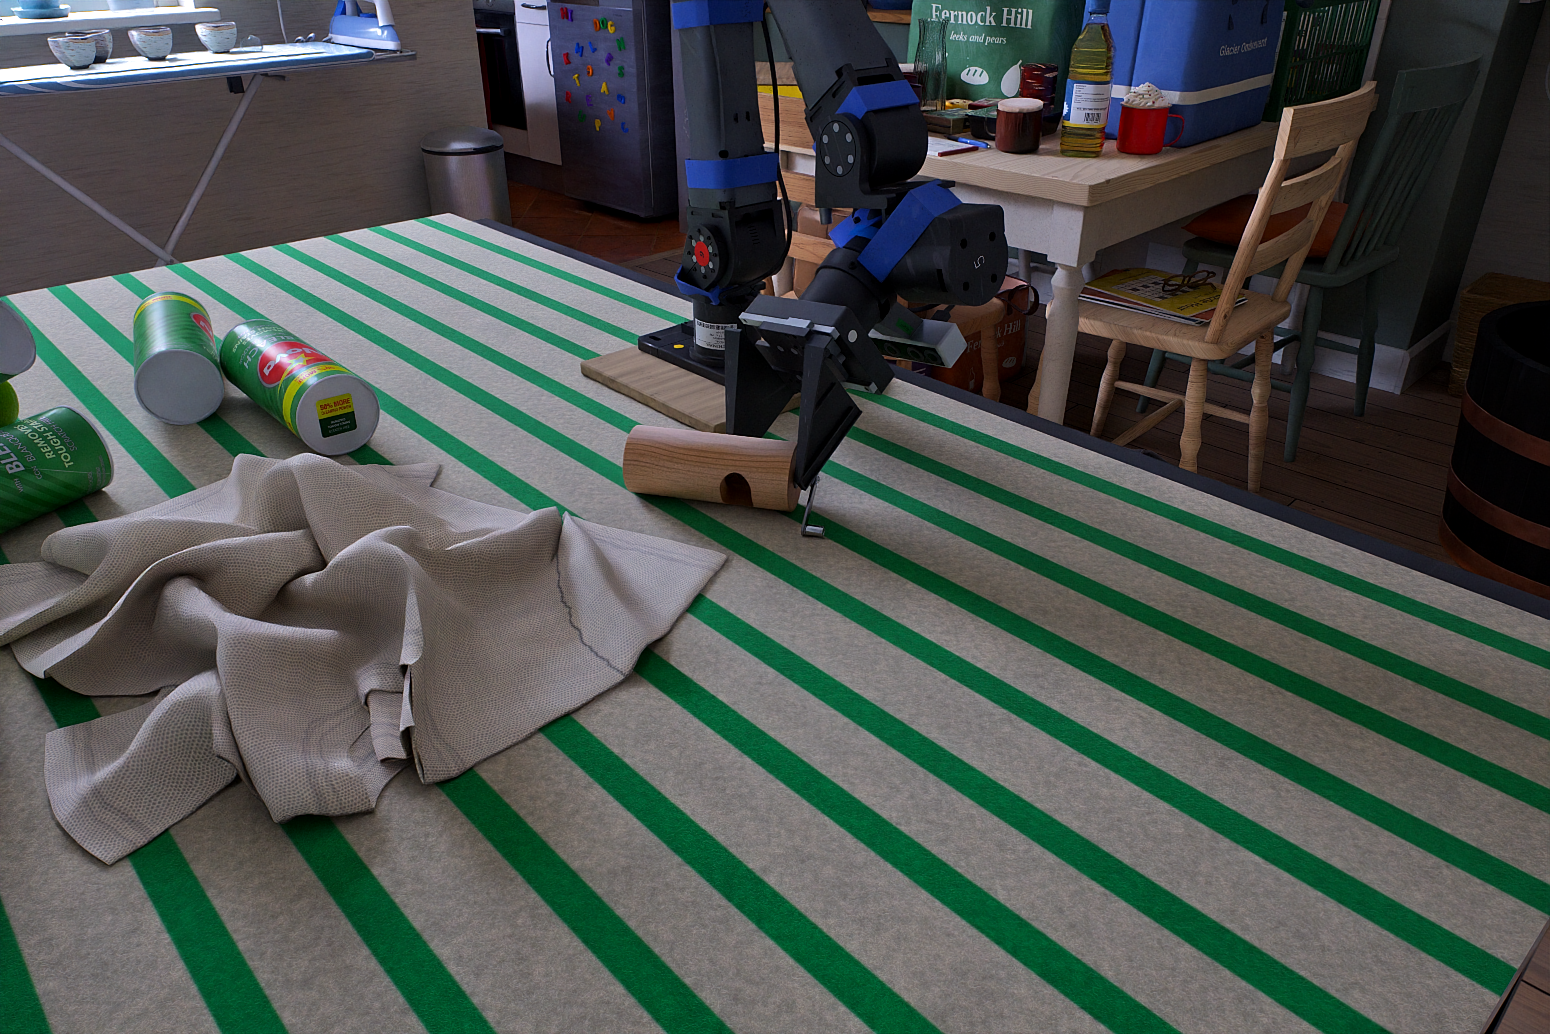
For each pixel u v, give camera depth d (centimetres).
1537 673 62.8
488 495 82.3
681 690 61.8
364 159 326.0
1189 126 217.2
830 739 58.2
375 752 56.5
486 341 111.1
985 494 82.0
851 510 80.0
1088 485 83.2
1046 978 45.2
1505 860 50.6
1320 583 71.2
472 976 45.4
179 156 290.5
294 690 58.8
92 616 68.1
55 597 68.7
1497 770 55.9
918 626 67.2
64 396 99.2
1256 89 233.3
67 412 79.9
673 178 459.5
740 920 47.9
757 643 65.7
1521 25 269.9
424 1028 43.3
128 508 80.8
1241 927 47.4
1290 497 249.9
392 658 61.9
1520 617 67.7
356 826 52.8
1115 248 345.6
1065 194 196.3
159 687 61.0
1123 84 221.0
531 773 56.0
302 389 85.1
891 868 50.4
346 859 51.0
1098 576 72.0
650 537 76.2
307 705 58.8
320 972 45.6
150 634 64.7
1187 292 229.2
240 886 49.7
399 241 144.0
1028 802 54.0
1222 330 206.8
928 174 215.4
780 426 92.8
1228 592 70.3
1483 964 45.7
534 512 73.0
